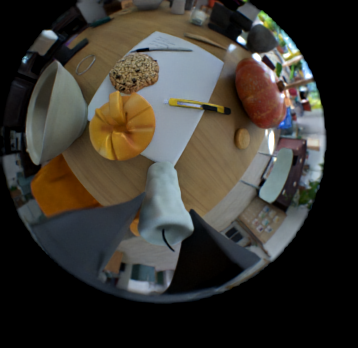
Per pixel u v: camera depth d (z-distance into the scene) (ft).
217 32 0.465
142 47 0.457
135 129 0.341
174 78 0.488
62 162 1.203
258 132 0.550
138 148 0.348
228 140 0.531
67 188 1.056
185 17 0.431
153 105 0.492
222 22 0.351
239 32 0.294
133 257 3.431
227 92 0.512
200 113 0.508
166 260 3.631
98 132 0.330
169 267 3.941
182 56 0.478
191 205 0.544
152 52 0.466
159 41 0.460
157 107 0.493
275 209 1.454
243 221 2.865
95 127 0.327
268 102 0.258
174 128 0.506
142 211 0.198
